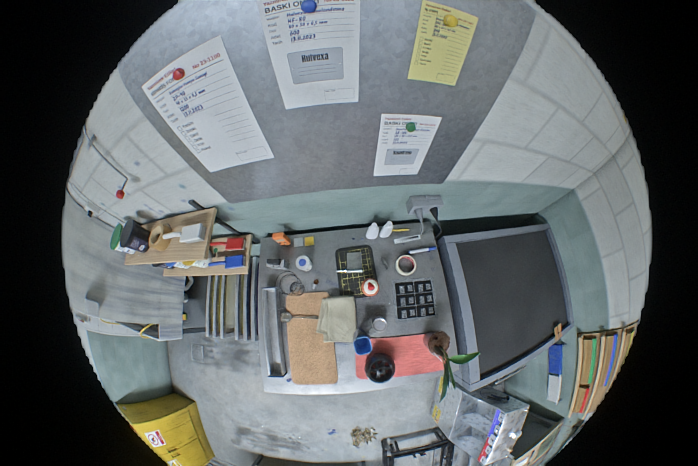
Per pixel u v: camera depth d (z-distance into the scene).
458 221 0.989
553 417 0.417
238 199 0.526
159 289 0.755
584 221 0.590
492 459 0.362
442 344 0.564
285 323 0.672
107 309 0.318
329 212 0.731
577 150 0.355
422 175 0.531
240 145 0.335
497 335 0.644
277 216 0.705
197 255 0.470
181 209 0.520
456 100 0.283
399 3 0.120
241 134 0.309
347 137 0.372
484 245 0.817
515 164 0.493
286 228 0.826
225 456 0.756
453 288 0.740
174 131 0.237
